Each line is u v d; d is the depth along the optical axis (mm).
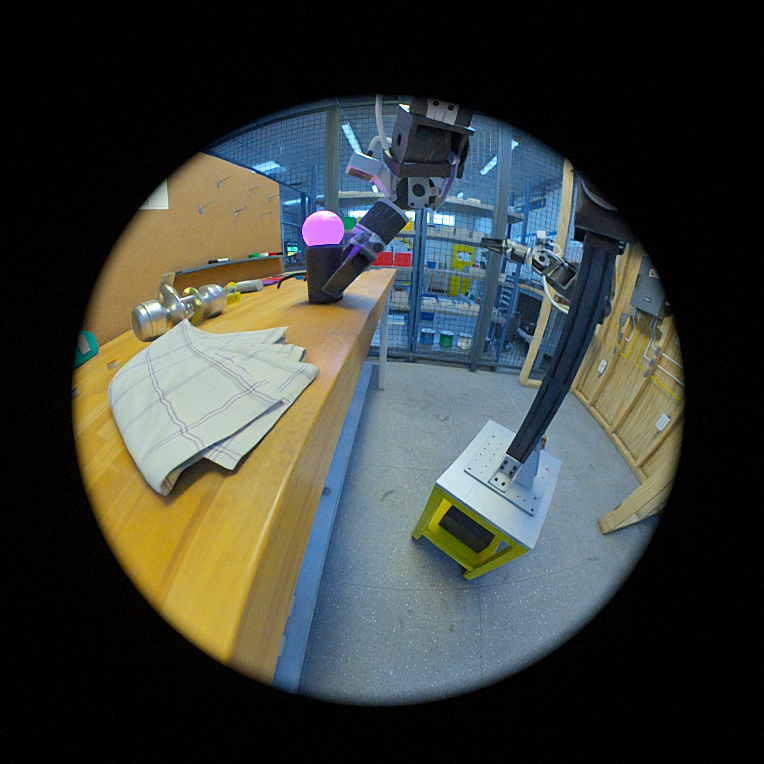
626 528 629
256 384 98
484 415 1489
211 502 58
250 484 67
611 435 1220
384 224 231
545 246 1989
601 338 1392
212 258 615
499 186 1006
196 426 72
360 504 952
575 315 282
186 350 128
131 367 97
